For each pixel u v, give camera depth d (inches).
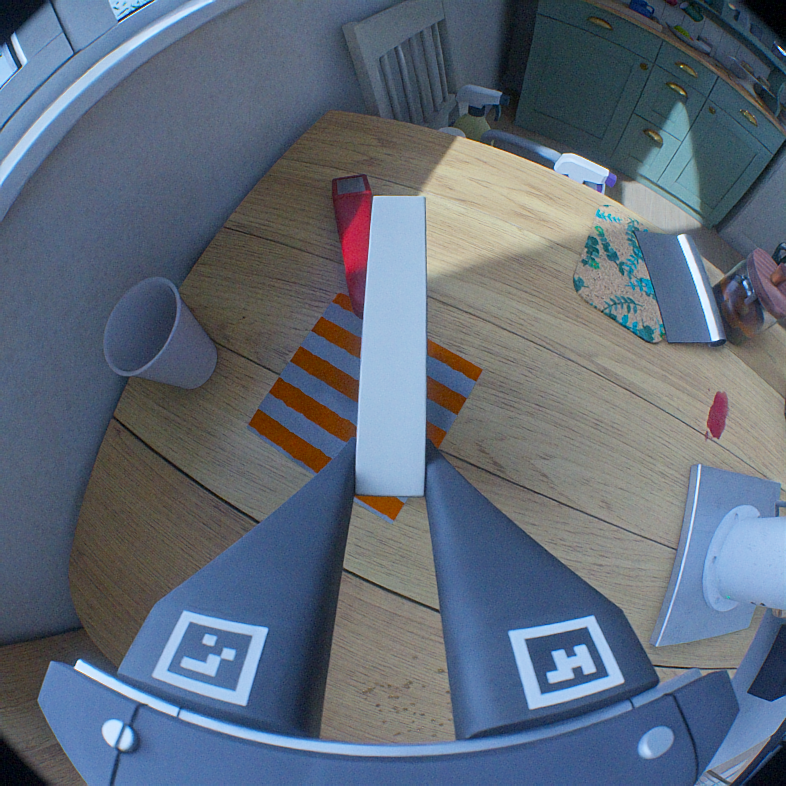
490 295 14.20
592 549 11.66
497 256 14.65
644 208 50.36
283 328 14.16
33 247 7.32
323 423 13.16
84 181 8.15
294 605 2.53
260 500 12.58
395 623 11.37
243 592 2.57
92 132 7.11
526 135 54.80
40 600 10.33
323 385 13.50
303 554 3.15
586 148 52.12
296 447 12.98
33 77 3.48
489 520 3.73
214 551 12.13
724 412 12.55
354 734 10.06
